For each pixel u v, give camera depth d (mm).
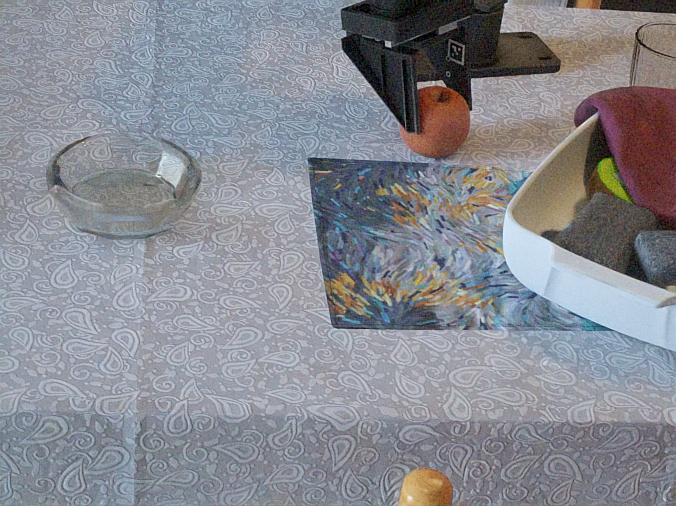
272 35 1450
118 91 1321
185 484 994
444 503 800
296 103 1336
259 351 1023
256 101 1331
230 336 1035
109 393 967
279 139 1277
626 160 1198
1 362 985
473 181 1248
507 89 1402
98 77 1340
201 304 1063
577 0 1742
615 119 1228
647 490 1036
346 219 1177
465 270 1133
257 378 997
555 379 1029
